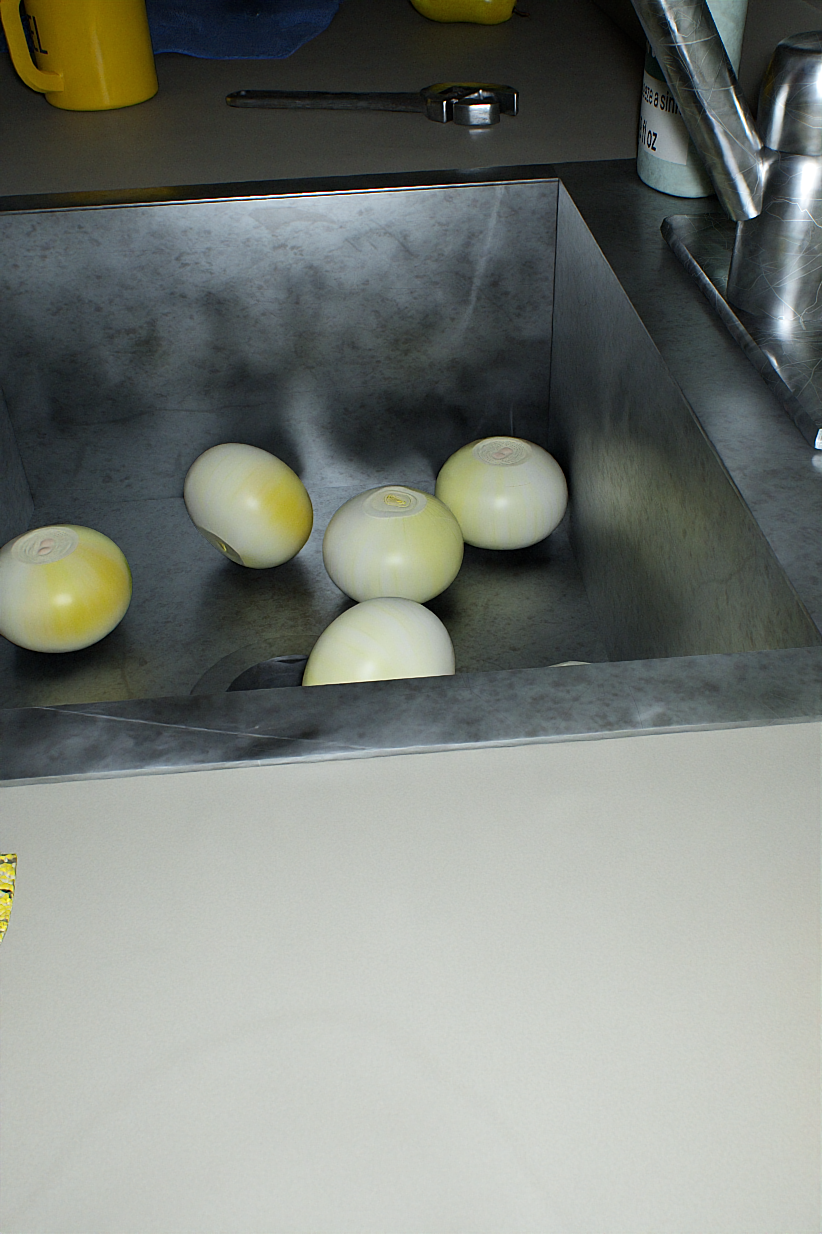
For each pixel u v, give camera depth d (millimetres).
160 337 695
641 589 534
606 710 306
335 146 728
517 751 299
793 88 420
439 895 264
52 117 806
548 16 1014
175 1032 238
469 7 973
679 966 247
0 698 611
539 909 260
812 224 442
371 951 252
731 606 405
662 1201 208
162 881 270
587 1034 235
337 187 655
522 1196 210
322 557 704
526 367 726
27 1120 224
